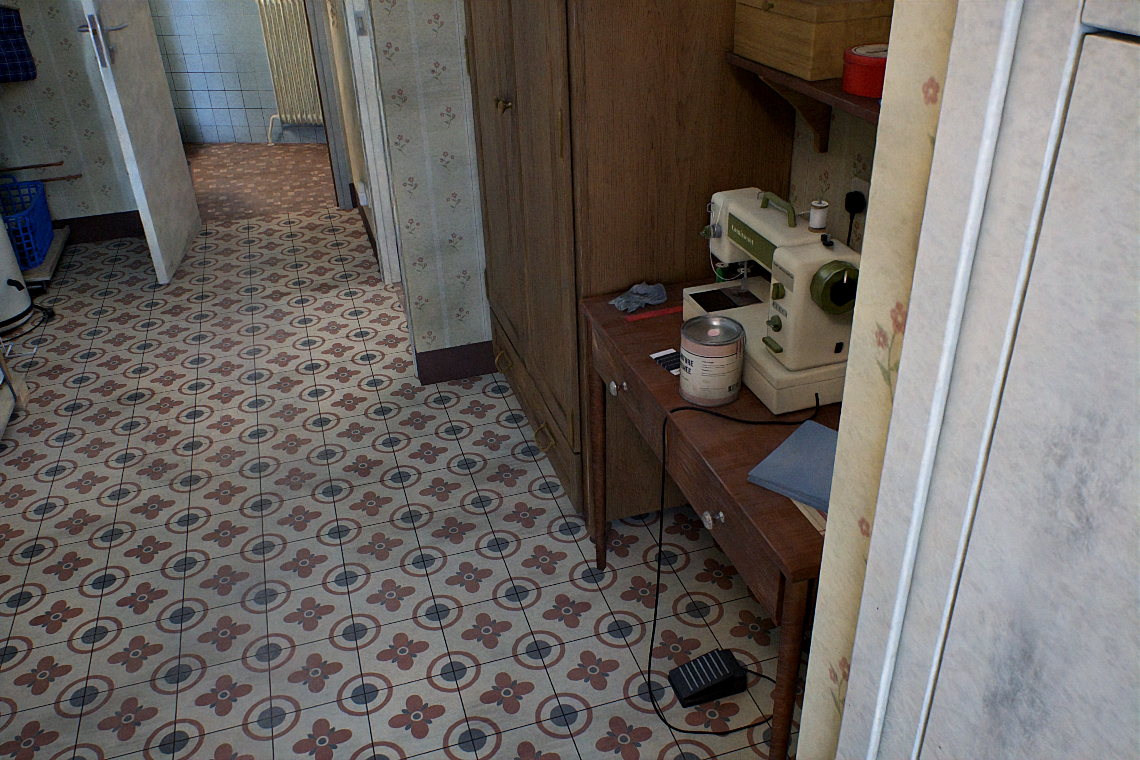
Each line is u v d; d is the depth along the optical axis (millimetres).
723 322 1670
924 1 448
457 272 3111
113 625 2306
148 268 4287
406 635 2243
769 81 1847
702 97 1967
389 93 2777
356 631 2260
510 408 3122
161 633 2277
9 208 4427
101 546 2572
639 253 2098
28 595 2411
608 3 1818
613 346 1879
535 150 2196
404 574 2430
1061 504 422
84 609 2359
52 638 2275
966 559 496
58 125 4324
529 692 2080
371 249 4394
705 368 1621
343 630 2264
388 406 3160
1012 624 469
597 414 2176
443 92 2822
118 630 2290
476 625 2263
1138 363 368
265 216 4841
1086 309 388
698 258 2150
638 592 2342
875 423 554
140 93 3962
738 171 2074
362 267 4210
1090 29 369
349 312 3808
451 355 3250
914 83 466
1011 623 470
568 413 2343
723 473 1484
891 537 545
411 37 2722
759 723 1981
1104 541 402
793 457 1485
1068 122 380
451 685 2105
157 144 4123
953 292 454
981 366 456
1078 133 376
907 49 466
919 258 474
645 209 2051
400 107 2805
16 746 2001
